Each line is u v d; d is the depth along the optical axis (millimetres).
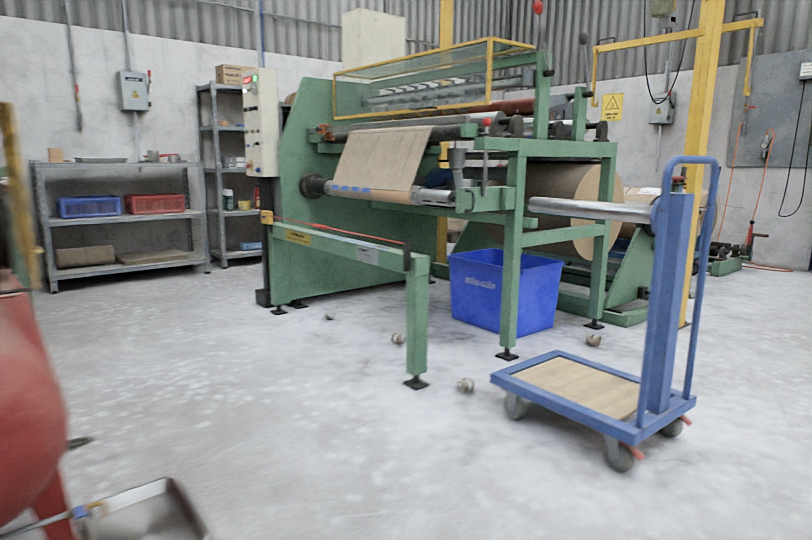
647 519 1442
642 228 3278
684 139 5336
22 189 1110
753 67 4775
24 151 3945
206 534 1318
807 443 1835
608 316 3154
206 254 4399
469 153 2573
